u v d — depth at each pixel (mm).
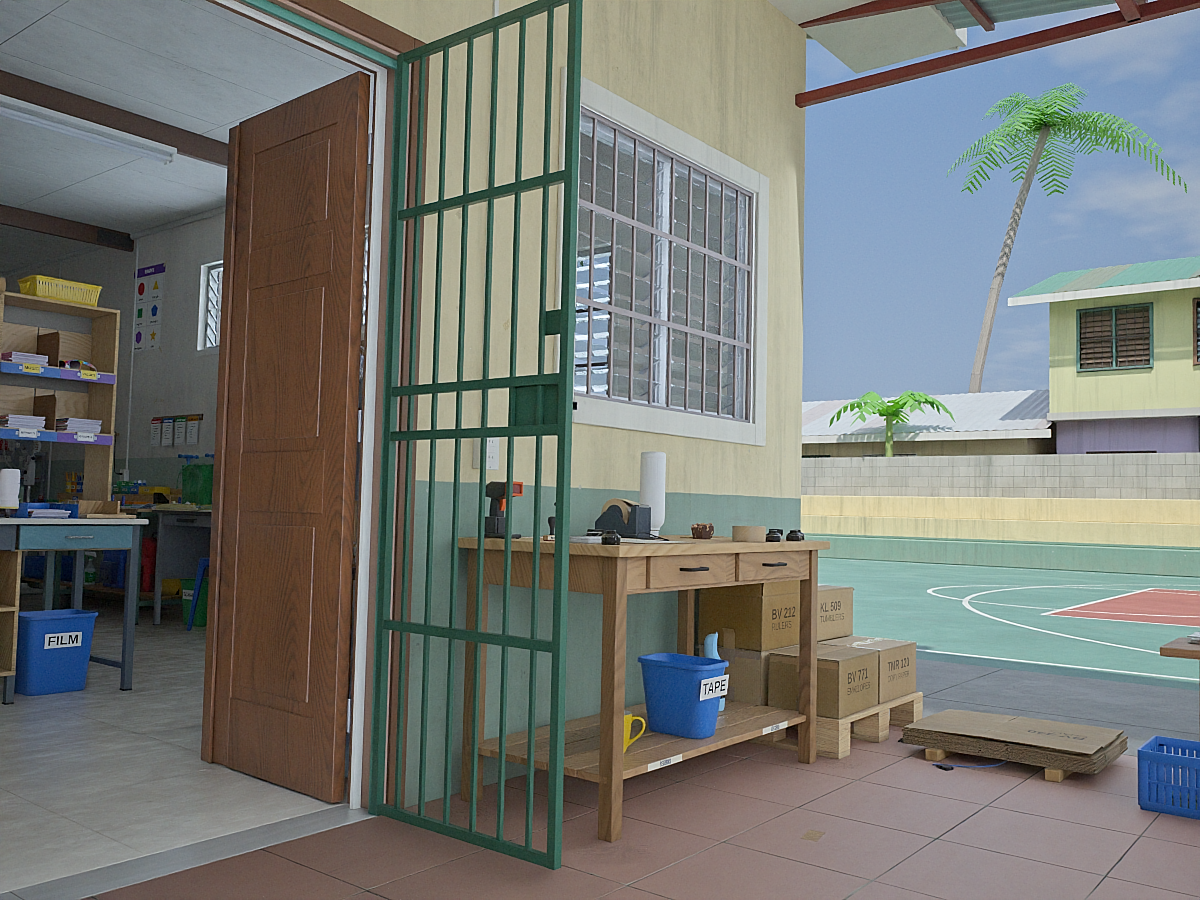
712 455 4053
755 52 4382
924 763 3425
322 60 4996
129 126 5713
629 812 2793
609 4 3576
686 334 3951
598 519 3320
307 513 2952
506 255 3142
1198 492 16931
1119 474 17691
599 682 3464
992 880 2334
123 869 2277
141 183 7016
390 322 2741
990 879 2341
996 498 18379
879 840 2603
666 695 3046
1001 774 3306
